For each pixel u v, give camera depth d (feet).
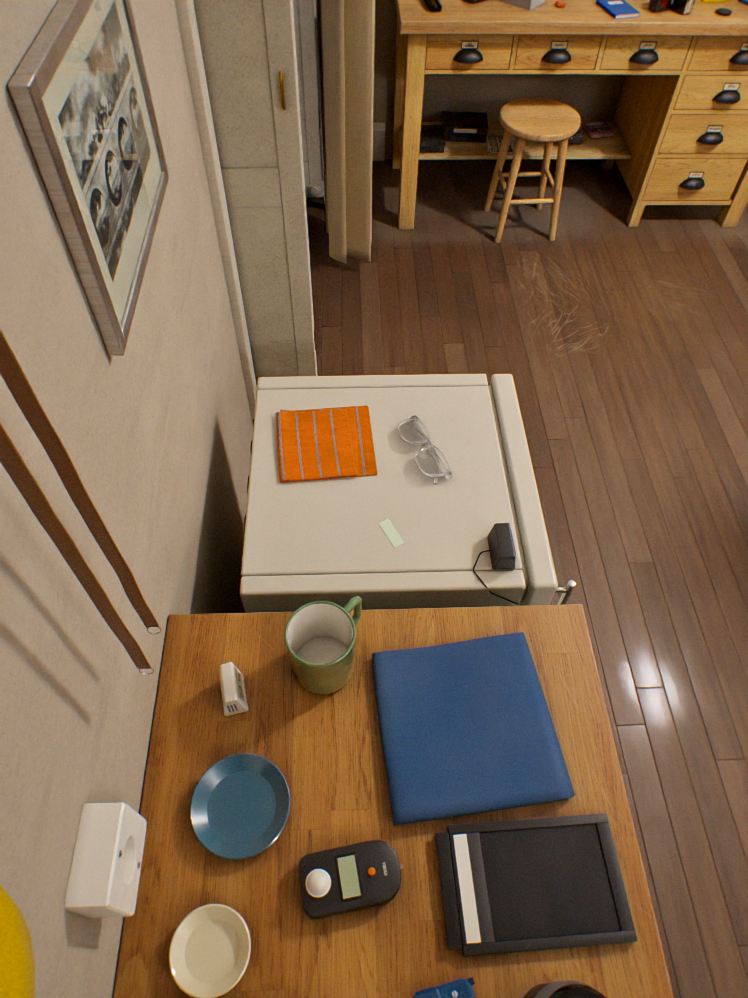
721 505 6.860
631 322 8.460
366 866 2.370
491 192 9.556
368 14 6.580
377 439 3.803
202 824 2.476
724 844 5.061
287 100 3.991
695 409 7.620
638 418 7.530
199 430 3.716
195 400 3.633
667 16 7.579
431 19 7.430
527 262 9.138
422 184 10.216
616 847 2.476
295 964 2.259
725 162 8.932
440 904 2.365
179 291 3.327
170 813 2.524
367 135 7.499
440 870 2.397
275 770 2.574
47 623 1.808
